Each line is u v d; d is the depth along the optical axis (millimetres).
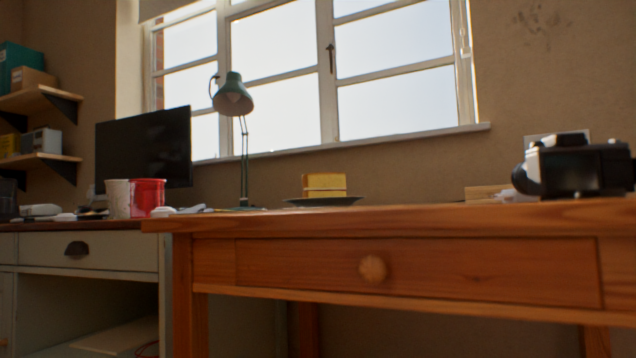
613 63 849
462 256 426
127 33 1753
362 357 1081
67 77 1856
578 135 493
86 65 1788
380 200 1082
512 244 404
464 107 1139
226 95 1049
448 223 404
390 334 1047
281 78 1469
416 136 1015
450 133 976
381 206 475
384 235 470
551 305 386
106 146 1441
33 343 989
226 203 1345
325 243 506
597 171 498
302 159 1210
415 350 1014
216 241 597
